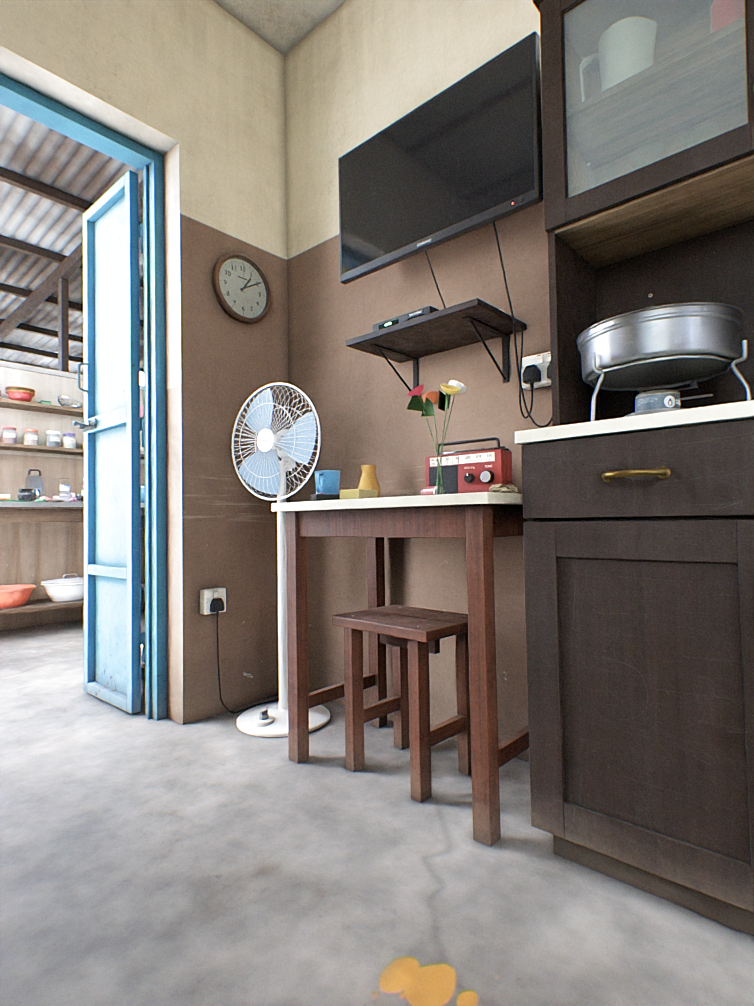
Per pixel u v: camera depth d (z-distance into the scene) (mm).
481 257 1725
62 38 1729
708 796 933
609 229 1271
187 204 2025
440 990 834
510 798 1395
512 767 1567
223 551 2085
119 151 1996
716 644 927
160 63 1967
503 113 1491
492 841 1195
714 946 914
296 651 1624
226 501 2102
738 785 905
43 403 3848
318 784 1485
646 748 997
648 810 994
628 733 1018
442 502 1247
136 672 2044
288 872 1118
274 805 1381
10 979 873
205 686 2011
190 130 2045
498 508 1290
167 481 2038
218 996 832
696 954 898
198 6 2090
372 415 2024
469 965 881
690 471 948
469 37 1766
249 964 890
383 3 2013
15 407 3810
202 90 2089
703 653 939
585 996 822
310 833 1255
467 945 921
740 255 1254
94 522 2339
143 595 2313
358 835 1243
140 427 2087
